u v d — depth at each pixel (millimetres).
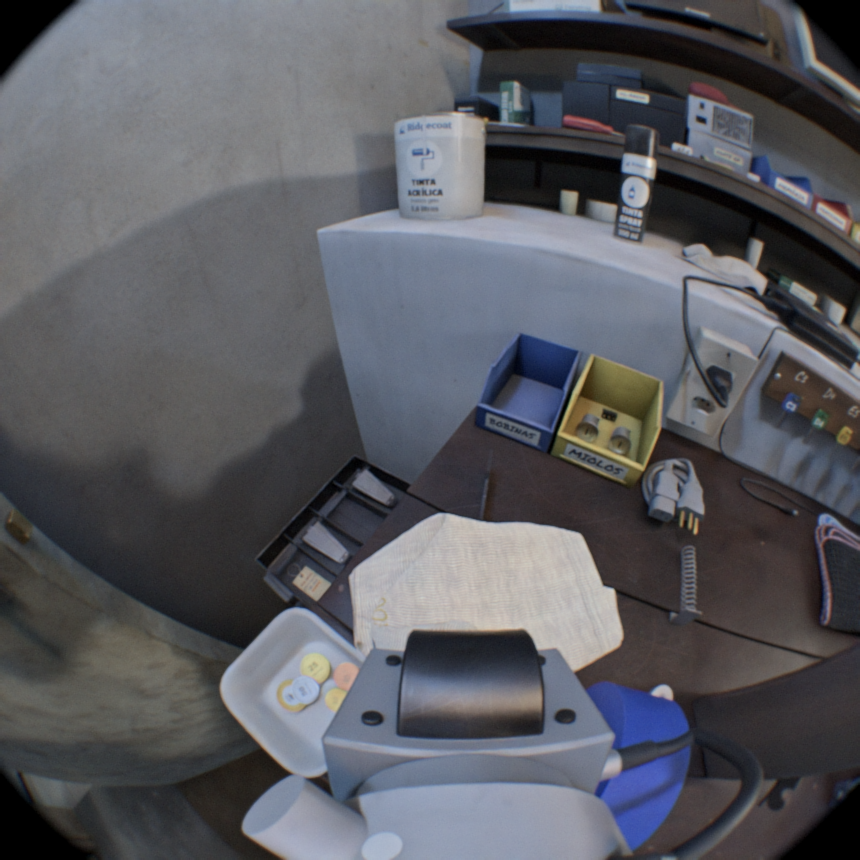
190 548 483
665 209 596
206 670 241
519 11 288
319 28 247
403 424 724
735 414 306
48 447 222
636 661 186
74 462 262
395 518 301
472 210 488
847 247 194
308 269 526
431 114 356
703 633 188
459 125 372
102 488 310
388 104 465
